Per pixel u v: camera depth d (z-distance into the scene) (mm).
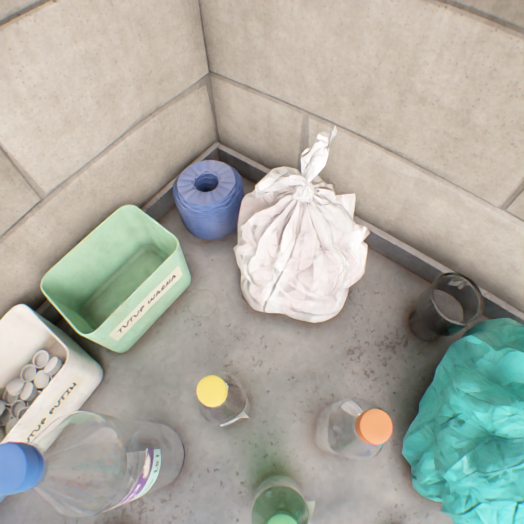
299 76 474
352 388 493
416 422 402
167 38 455
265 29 445
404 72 377
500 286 525
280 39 444
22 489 163
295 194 415
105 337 435
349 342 529
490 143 373
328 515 404
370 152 502
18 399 456
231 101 602
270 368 507
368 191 564
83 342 519
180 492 415
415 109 404
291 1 390
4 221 384
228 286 576
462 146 400
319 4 373
